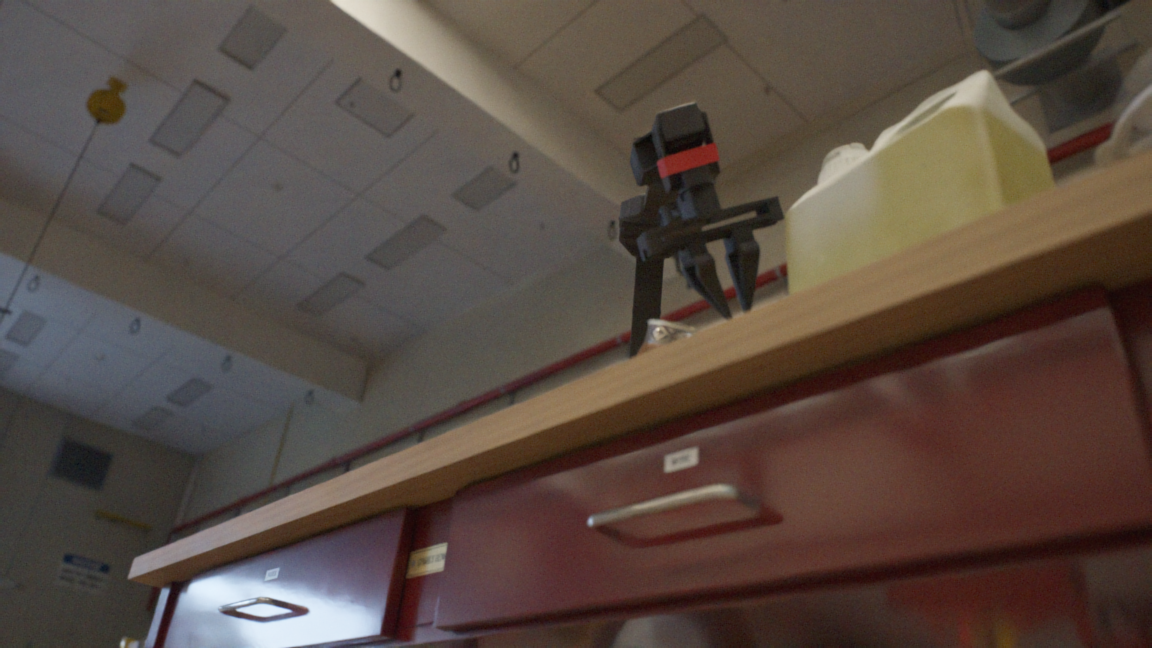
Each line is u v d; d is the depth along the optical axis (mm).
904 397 558
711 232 861
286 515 1116
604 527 691
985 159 652
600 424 747
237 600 1225
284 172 9149
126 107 8489
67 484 15412
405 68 6798
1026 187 668
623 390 708
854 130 7328
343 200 9473
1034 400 493
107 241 10655
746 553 600
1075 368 482
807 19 6841
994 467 494
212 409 15047
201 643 1260
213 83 8093
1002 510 481
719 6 6817
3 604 14120
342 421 12817
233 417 15276
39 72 8159
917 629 626
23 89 8385
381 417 11888
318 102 8184
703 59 7293
